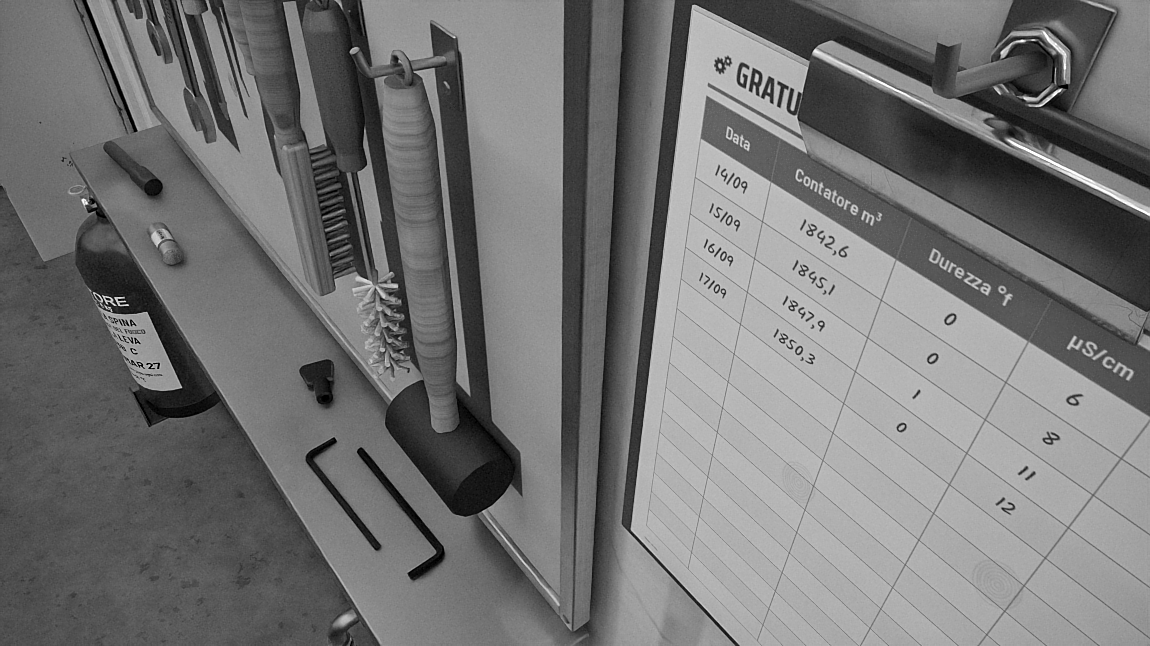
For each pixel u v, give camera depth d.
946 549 0.277
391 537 0.696
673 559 0.444
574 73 0.317
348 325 0.782
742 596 0.401
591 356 0.421
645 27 0.311
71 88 1.361
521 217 0.412
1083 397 0.214
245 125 0.773
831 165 0.245
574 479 0.488
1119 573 0.228
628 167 0.356
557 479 0.522
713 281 0.317
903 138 0.212
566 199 0.361
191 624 1.752
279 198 0.787
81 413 2.150
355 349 0.800
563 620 0.621
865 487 0.297
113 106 1.417
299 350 0.848
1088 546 0.232
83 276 1.343
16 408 2.158
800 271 0.277
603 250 0.378
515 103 0.370
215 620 1.759
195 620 1.758
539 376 0.477
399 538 0.696
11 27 1.264
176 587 1.811
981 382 0.238
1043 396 0.224
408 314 0.622
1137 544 0.220
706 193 0.299
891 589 0.309
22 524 1.916
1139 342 0.197
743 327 0.314
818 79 0.226
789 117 0.253
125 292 1.346
